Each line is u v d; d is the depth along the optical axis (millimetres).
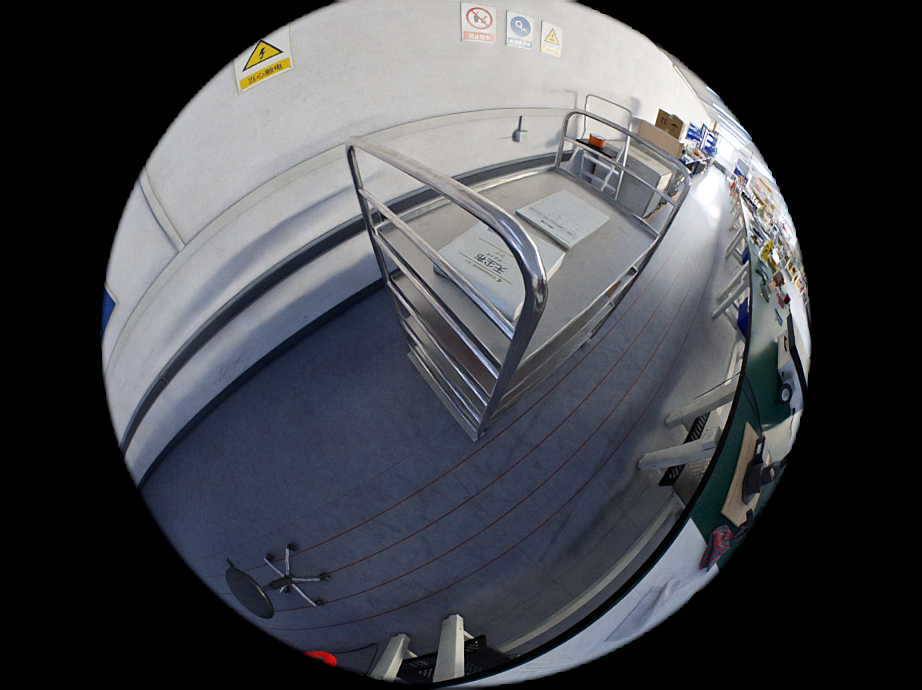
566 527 1048
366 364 1544
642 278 1878
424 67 746
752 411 511
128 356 529
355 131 879
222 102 330
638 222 785
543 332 558
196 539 720
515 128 1360
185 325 863
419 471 1244
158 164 261
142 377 676
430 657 475
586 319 831
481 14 503
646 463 1075
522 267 242
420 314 824
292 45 315
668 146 1756
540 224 723
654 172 1618
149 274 525
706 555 268
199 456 1135
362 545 1015
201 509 907
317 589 808
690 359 1489
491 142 1374
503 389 505
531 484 1192
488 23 574
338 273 1482
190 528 757
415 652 589
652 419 1305
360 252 1479
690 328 1626
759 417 483
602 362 1518
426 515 1124
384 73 689
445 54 714
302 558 916
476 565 970
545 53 851
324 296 1532
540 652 238
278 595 701
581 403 1398
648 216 2332
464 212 768
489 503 1153
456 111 1064
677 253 2097
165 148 240
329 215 1155
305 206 1023
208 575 523
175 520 718
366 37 468
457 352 781
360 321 1694
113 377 398
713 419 946
